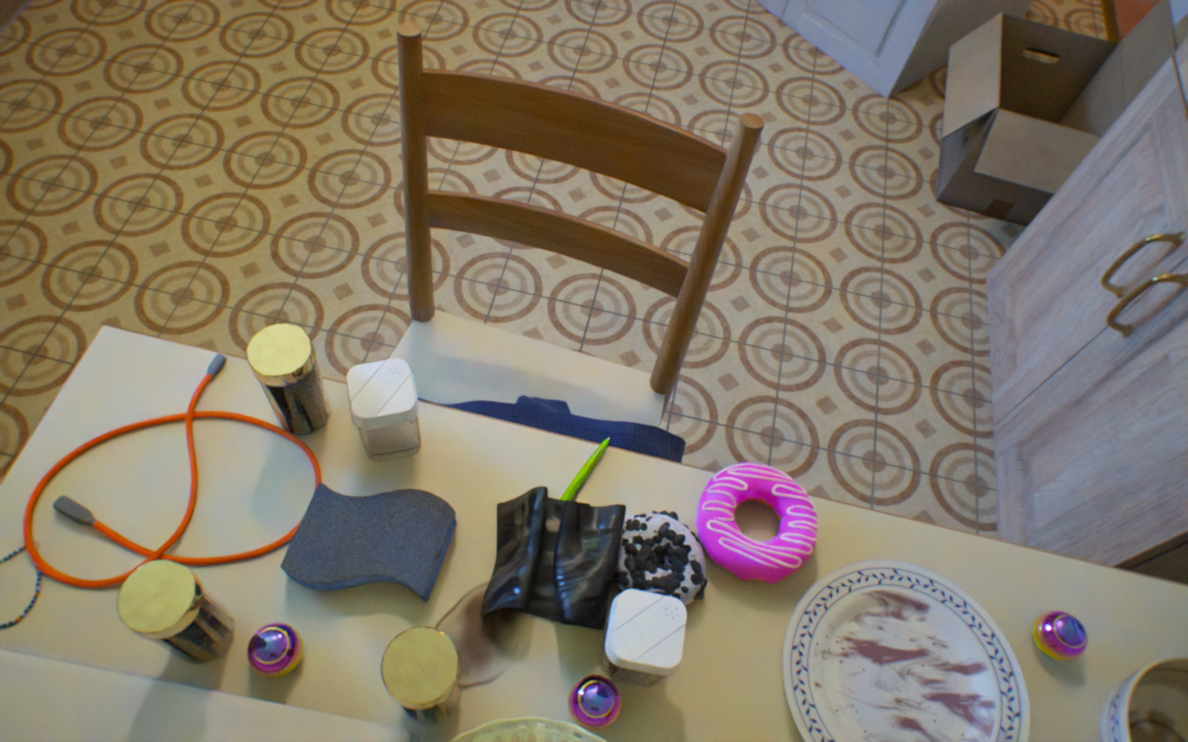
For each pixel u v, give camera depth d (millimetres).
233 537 683
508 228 996
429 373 1109
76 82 1971
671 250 1843
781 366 1708
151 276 1700
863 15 2088
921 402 1690
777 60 2215
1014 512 1401
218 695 604
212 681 625
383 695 630
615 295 1767
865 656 667
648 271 976
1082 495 1222
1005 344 1584
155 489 699
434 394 1093
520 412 1068
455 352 1129
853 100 2156
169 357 765
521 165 1940
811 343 1743
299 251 1762
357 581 657
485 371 1117
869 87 2189
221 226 1780
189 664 630
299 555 652
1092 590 718
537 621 668
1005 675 657
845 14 2128
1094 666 684
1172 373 1088
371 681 634
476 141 905
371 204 1844
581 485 732
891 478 1595
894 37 2059
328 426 741
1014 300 1605
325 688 629
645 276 985
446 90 853
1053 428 1355
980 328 1801
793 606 690
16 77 1964
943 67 2259
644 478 740
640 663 574
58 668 604
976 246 1925
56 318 1631
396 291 1728
